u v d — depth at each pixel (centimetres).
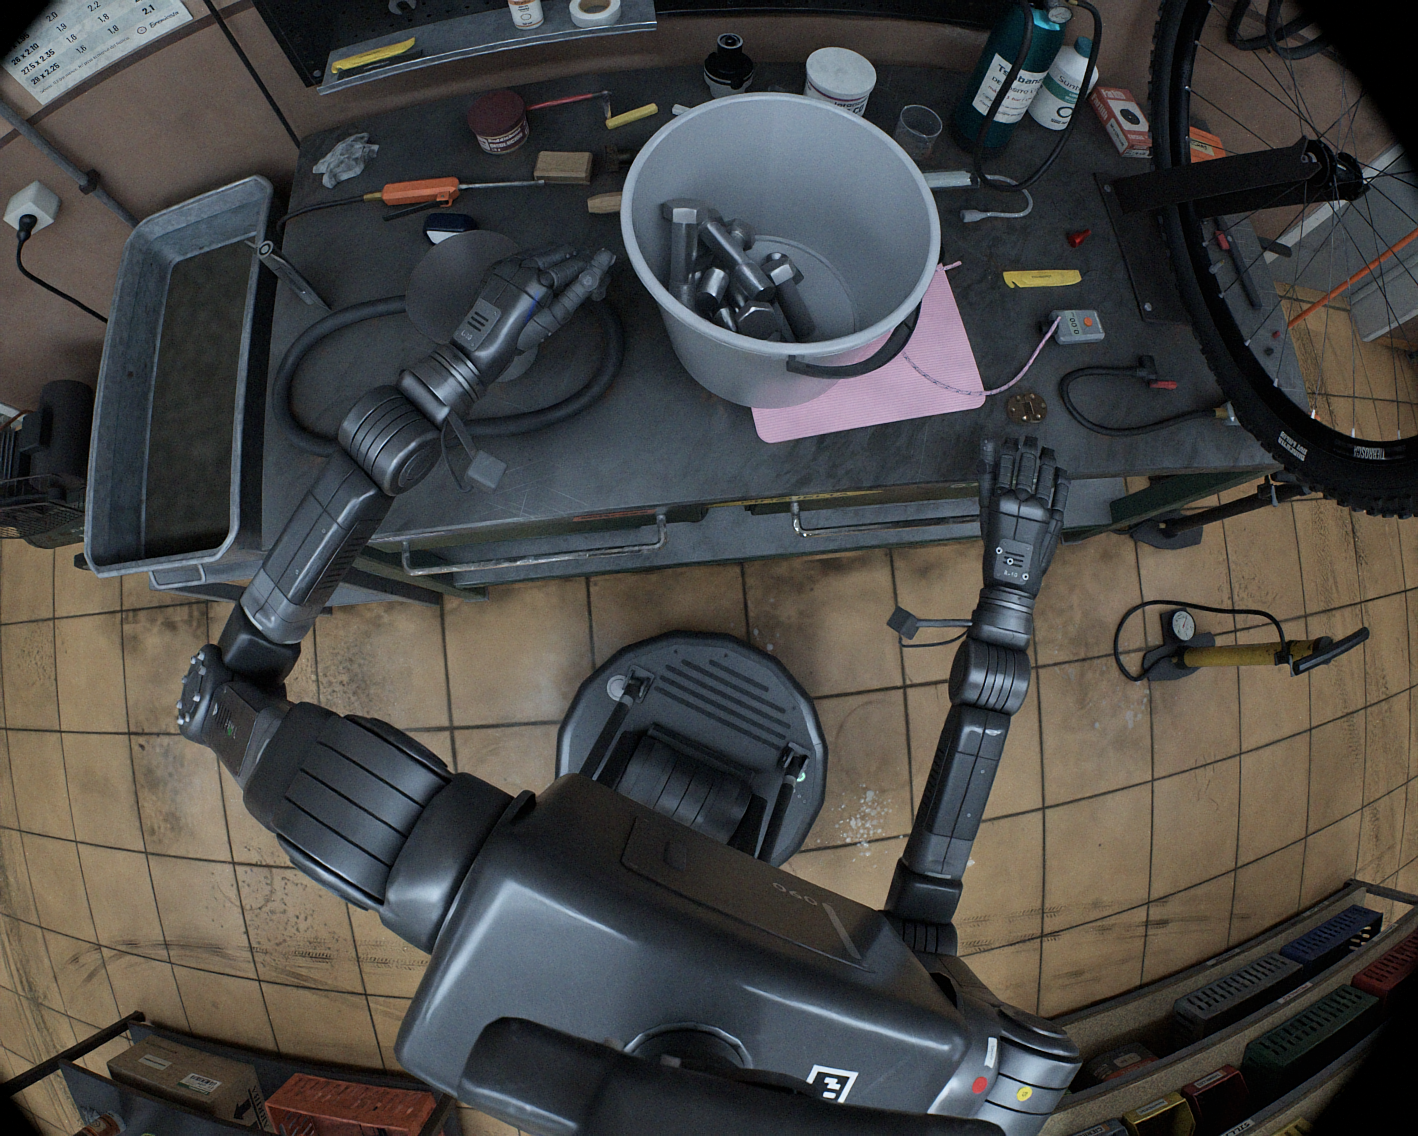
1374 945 113.0
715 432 84.4
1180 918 160.6
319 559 60.4
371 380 86.0
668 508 85.3
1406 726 162.6
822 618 171.7
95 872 167.3
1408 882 155.5
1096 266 86.1
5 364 127.4
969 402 84.0
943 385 83.7
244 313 90.9
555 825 40.6
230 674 61.9
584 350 85.8
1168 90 69.4
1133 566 171.3
